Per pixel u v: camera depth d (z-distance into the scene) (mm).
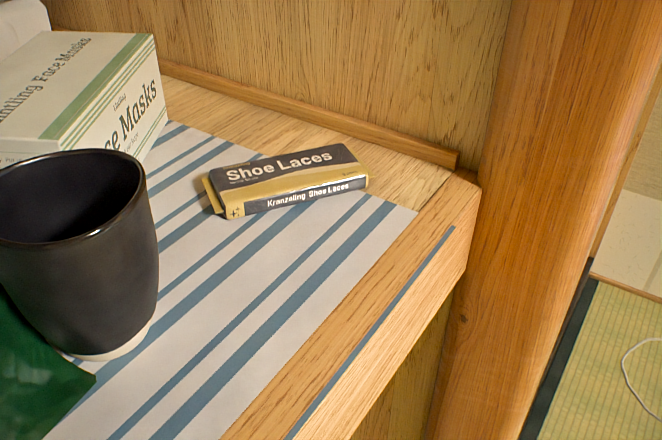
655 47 343
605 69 358
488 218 466
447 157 476
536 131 405
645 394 1216
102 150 305
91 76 418
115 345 302
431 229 415
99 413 292
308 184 431
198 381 308
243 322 342
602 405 1194
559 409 1185
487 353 548
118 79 425
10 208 294
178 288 364
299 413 293
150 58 488
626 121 373
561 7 354
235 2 530
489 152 438
